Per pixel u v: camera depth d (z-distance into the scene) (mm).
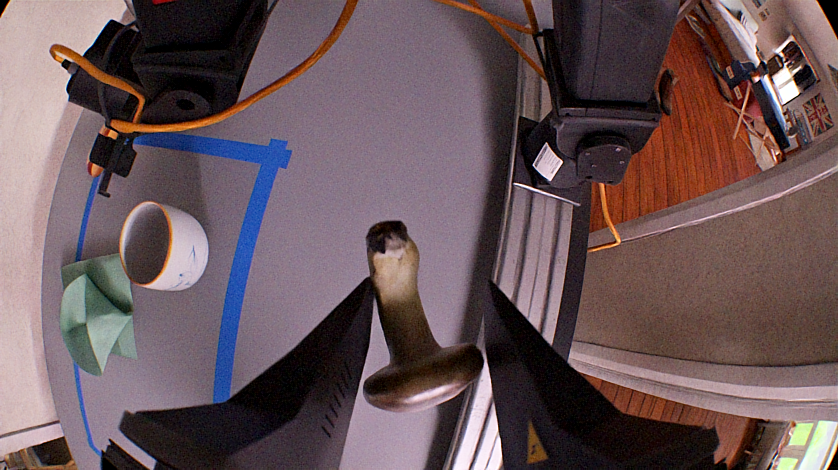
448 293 289
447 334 283
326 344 74
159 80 111
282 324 270
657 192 1295
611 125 147
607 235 782
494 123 317
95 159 183
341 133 299
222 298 267
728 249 359
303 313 274
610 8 74
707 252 418
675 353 442
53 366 201
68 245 243
